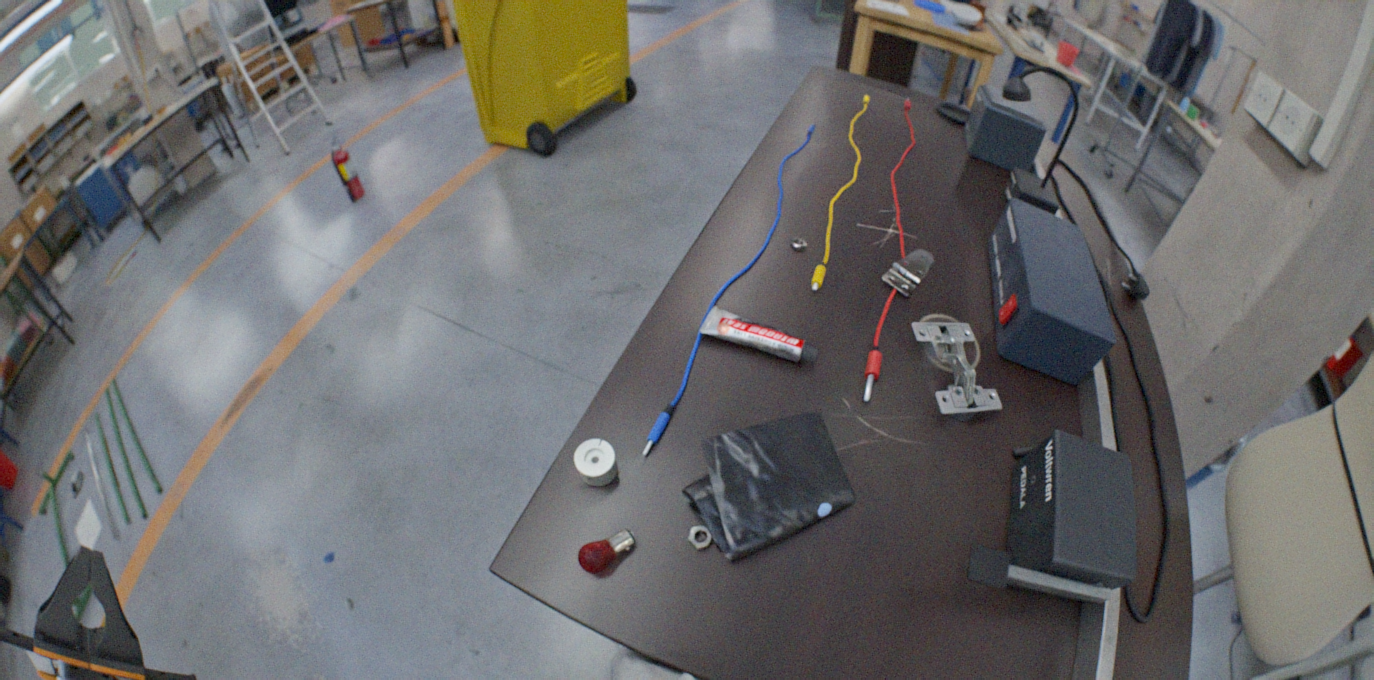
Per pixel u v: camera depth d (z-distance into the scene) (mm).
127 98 2945
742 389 423
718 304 490
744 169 662
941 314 481
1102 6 5392
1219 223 452
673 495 360
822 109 818
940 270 527
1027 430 382
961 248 556
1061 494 265
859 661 269
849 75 964
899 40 2603
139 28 1524
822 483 339
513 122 2306
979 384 419
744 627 292
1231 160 406
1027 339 404
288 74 4229
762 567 321
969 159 725
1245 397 439
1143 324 469
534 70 1977
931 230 579
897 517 340
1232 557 273
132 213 2360
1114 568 220
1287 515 198
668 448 387
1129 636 231
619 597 307
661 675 250
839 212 597
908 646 272
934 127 802
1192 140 3057
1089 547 235
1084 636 238
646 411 410
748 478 341
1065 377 408
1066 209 636
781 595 306
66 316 1611
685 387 426
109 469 1024
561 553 328
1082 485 267
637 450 386
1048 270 409
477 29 1904
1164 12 1606
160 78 1983
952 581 300
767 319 477
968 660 256
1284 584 164
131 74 1732
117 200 2598
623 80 2609
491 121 2356
